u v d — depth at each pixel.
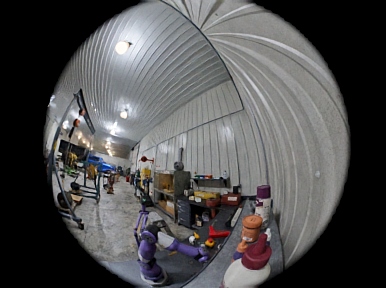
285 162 0.216
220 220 0.793
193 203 1.587
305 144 0.093
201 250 0.147
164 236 0.167
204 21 0.176
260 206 0.217
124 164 10.863
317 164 0.051
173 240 0.163
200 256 0.124
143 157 4.292
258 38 0.063
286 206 0.155
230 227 0.604
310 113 0.052
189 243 0.406
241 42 0.152
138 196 3.080
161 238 0.154
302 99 0.062
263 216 0.190
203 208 1.934
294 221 0.074
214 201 1.208
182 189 2.246
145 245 0.125
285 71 0.075
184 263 0.184
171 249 0.130
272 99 0.227
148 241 0.131
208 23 0.191
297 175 0.132
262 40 0.059
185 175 2.476
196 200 1.613
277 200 0.300
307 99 0.052
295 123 0.122
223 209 1.126
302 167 0.108
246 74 0.406
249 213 0.335
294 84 0.068
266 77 0.180
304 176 0.094
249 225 0.156
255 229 0.140
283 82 0.094
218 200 1.314
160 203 2.450
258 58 0.132
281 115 0.200
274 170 0.393
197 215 1.553
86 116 1.094
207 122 2.723
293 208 0.107
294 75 0.056
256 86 0.350
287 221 0.114
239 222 0.274
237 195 1.278
